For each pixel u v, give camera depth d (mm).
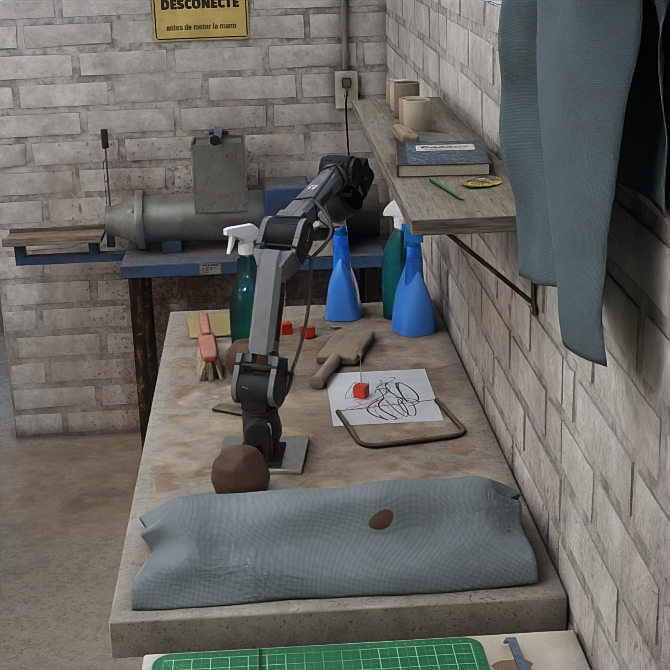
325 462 2391
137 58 4262
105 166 4366
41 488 4227
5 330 4512
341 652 1836
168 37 4243
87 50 4249
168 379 2835
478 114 2515
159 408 2673
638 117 1397
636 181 1405
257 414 2366
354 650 1840
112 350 4554
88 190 4382
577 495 1829
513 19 1594
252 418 2368
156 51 4259
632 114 1404
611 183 1332
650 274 1425
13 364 4551
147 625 1886
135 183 4384
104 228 4257
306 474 2344
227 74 4295
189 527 1949
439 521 1978
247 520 1962
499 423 2449
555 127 1396
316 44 4282
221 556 1935
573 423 1853
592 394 1733
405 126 2501
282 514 1965
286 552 1944
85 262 4203
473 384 2741
